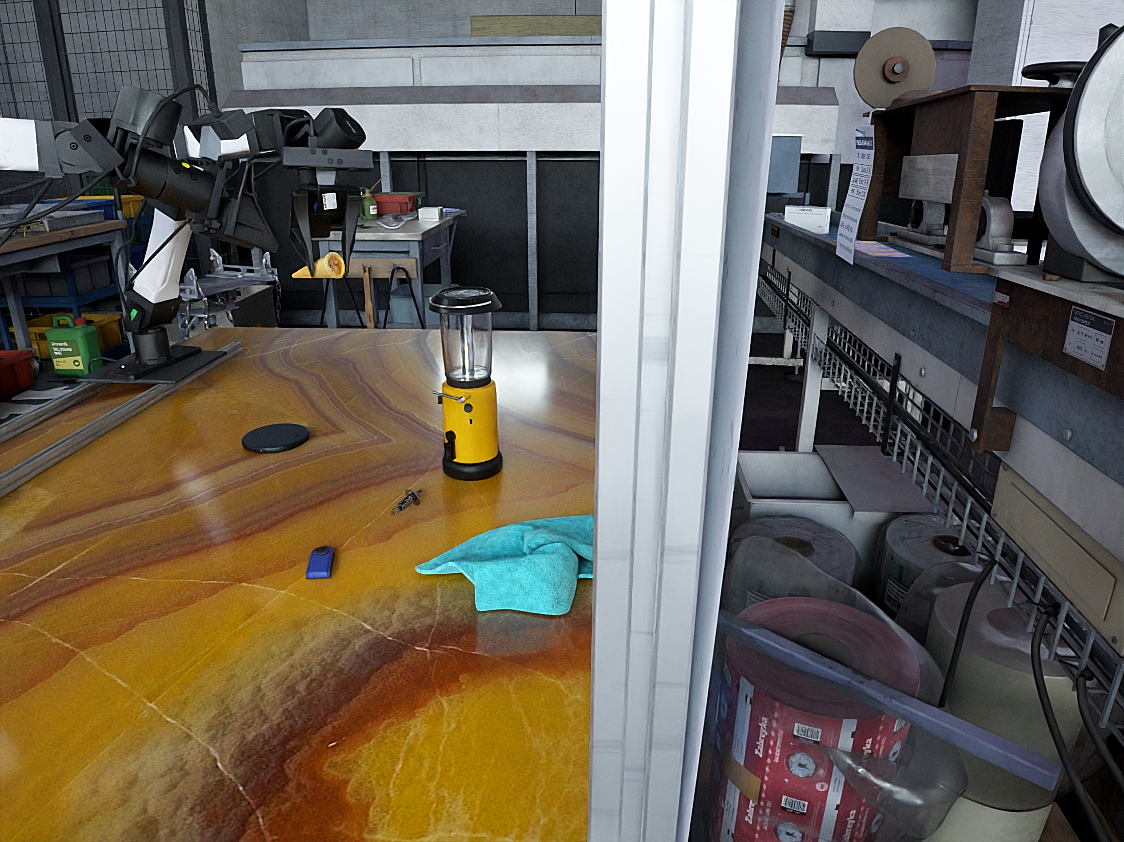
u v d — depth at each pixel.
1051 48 2.617
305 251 1.099
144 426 1.180
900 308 1.233
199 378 1.415
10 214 3.209
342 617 0.713
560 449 1.097
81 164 0.813
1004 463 0.866
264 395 1.322
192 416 1.222
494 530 0.854
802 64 4.130
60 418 1.213
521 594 0.717
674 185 0.235
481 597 0.715
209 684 0.621
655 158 0.232
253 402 1.287
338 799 0.513
